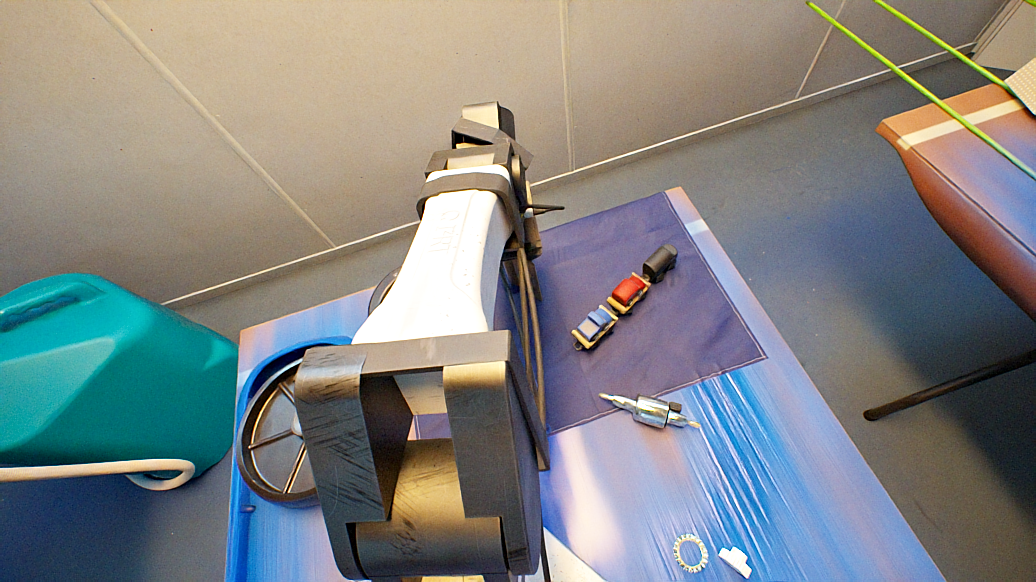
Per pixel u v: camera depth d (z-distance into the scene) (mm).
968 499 1085
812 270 1451
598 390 588
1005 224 640
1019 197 660
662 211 726
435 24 1117
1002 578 1002
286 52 1065
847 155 1677
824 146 1713
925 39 1733
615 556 492
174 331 1128
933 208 730
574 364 611
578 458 549
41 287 1095
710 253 676
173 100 1077
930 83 1815
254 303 1663
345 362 177
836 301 1386
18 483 1410
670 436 548
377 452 180
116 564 1250
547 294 673
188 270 1559
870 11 1525
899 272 1410
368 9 1041
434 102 1301
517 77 1316
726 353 592
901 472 1131
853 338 1321
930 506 1087
